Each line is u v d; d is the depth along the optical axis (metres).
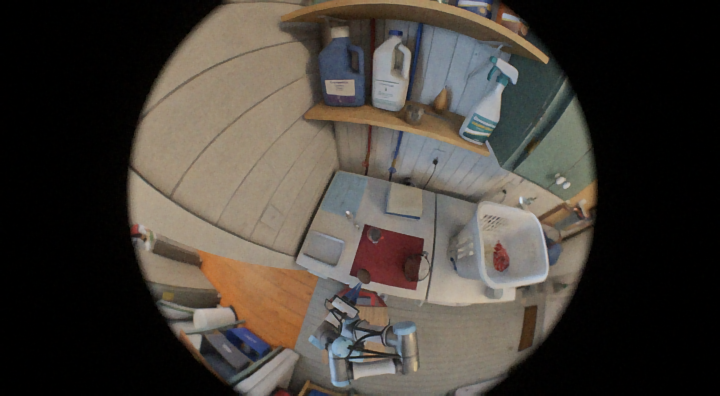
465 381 0.472
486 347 0.689
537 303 0.762
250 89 0.237
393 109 0.432
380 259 0.641
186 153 0.141
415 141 0.707
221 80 0.155
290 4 0.166
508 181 0.648
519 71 0.185
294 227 0.629
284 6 0.158
